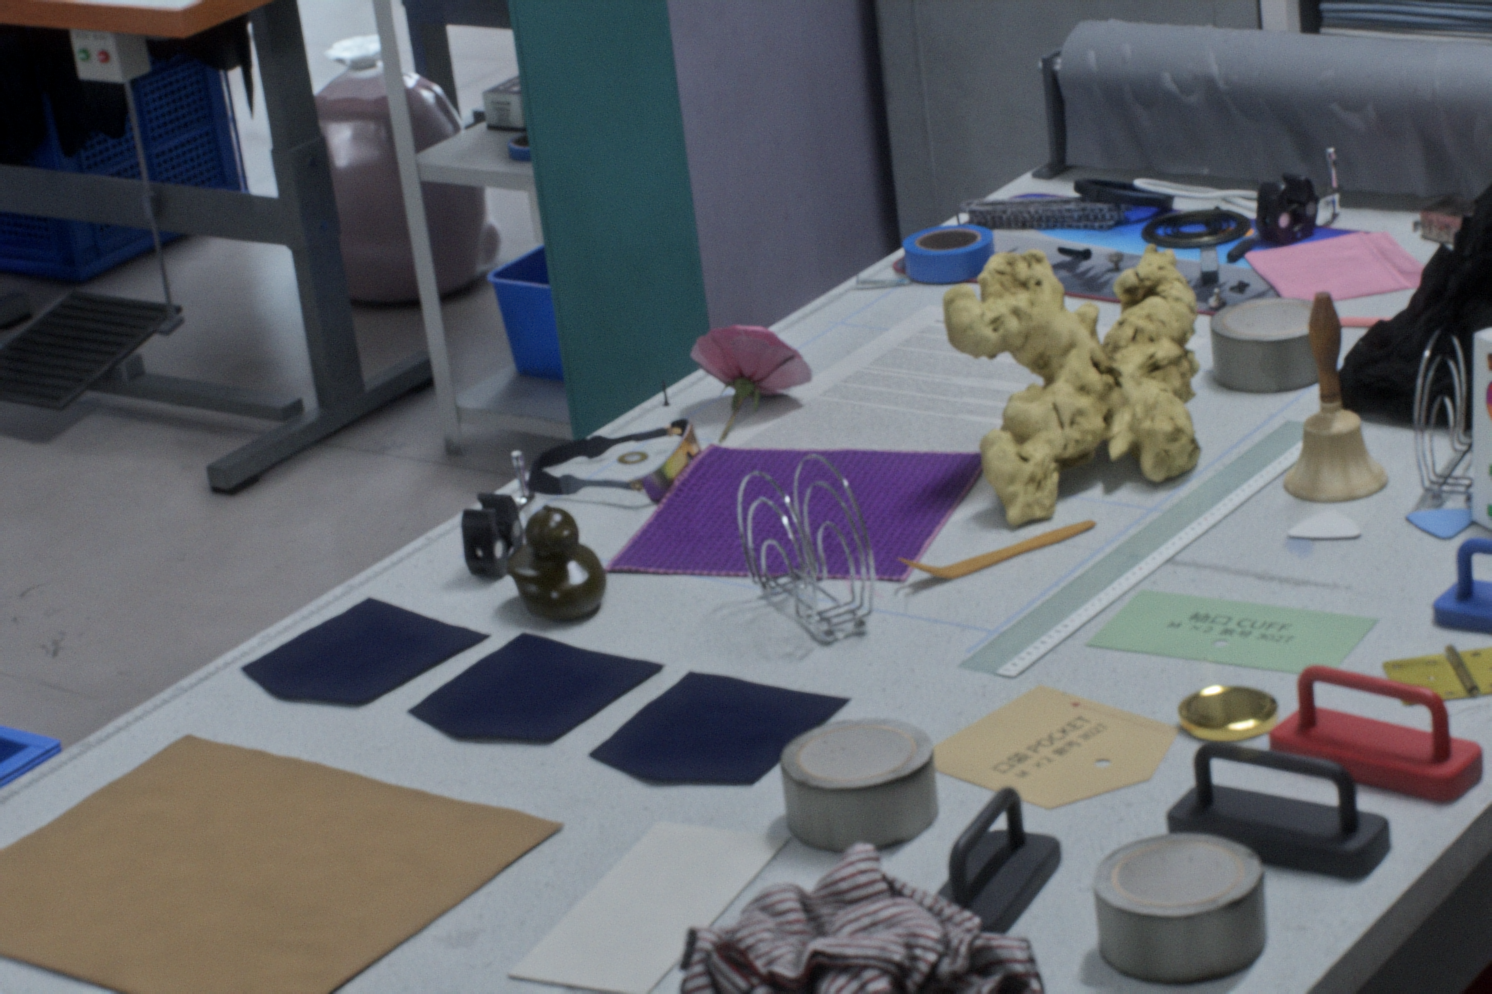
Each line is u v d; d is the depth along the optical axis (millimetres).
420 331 5908
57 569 5146
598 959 2284
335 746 2628
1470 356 2924
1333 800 2363
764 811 2449
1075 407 2872
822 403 3146
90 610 4991
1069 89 3587
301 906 2401
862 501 2924
